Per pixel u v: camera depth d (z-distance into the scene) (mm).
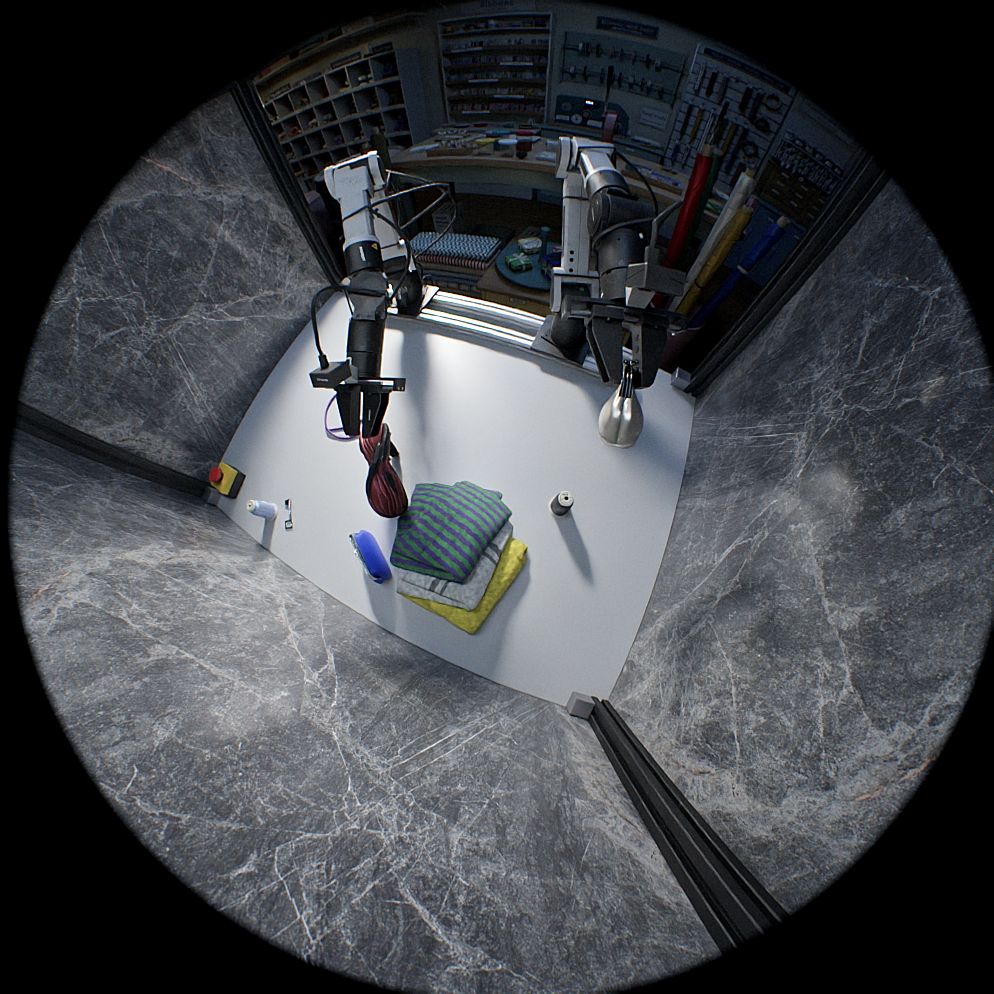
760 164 949
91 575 103
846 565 151
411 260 532
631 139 1222
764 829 88
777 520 266
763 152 832
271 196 350
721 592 326
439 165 817
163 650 130
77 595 75
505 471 587
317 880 55
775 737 143
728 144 950
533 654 505
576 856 131
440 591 469
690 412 623
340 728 202
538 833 155
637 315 270
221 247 329
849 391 176
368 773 165
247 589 338
